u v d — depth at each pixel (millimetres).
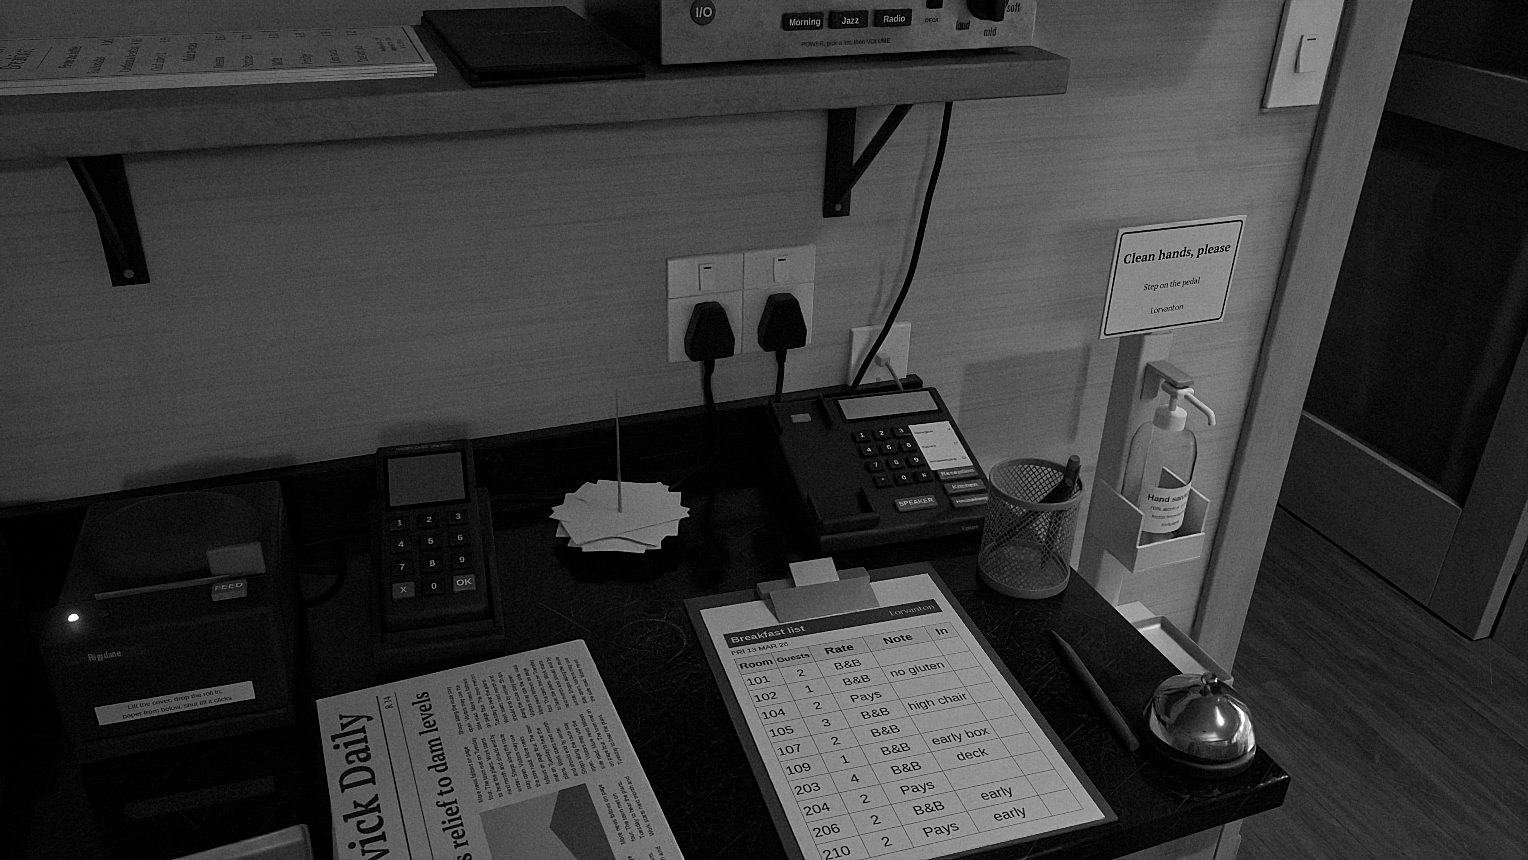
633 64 819
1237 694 877
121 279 983
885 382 1306
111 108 712
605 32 974
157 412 1048
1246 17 1277
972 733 886
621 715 899
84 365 1009
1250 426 1550
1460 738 2246
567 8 994
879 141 1081
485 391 1153
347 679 926
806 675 939
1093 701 929
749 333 1218
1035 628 1008
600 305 1156
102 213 887
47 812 800
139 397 1037
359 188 1025
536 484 1191
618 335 1177
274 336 1056
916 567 1077
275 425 1092
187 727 846
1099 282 1368
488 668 901
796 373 1274
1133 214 1342
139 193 965
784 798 824
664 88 826
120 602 822
